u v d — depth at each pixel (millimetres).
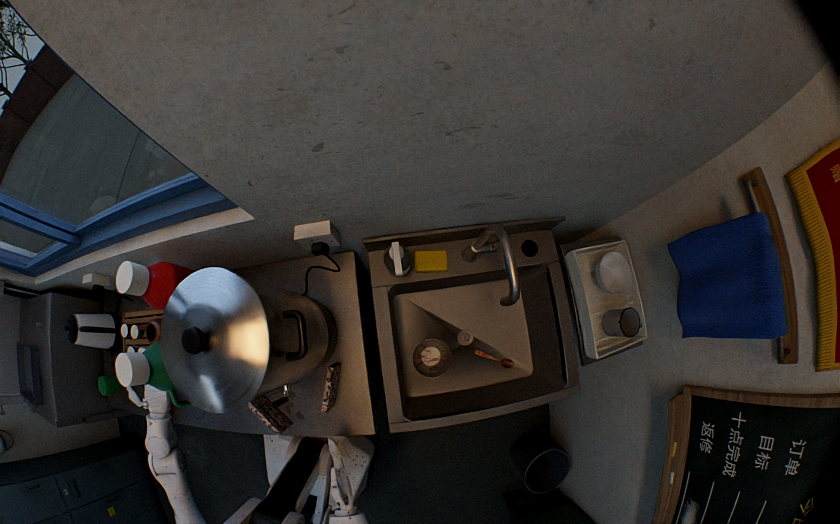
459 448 1314
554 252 743
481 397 765
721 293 305
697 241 371
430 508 1223
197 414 672
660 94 207
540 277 795
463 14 157
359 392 681
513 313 940
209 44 143
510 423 1330
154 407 491
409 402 831
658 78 183
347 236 661
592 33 154
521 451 1158
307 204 465
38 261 433
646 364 632
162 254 561
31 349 418
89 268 524
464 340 931
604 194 545
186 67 154
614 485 666
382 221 595
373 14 154
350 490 459
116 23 79
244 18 132
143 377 372
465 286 973
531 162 400
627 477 607
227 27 134
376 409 1393
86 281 554
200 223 490
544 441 1161
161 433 462
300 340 386
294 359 381
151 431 447
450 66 214
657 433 524
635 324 581
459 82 235
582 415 992
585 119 285
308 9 140
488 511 1192
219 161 296
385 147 338
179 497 428
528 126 308
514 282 453
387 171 397
